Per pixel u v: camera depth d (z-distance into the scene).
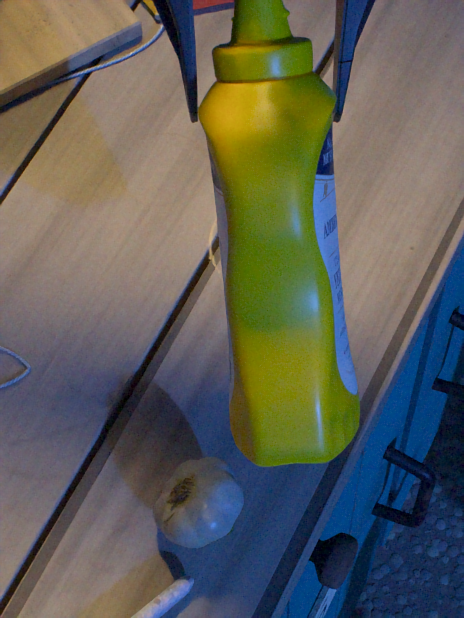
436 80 0.819
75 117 0.808
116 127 0.805
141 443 0.709
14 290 0.753
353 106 0.810
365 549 1.282
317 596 1.023
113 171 0.790
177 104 0.812
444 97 0.813
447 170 0.788
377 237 0.767
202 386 0.724
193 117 0.551
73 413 0.718
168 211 0.777
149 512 0.691
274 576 0.675
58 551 0.682
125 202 0.780
